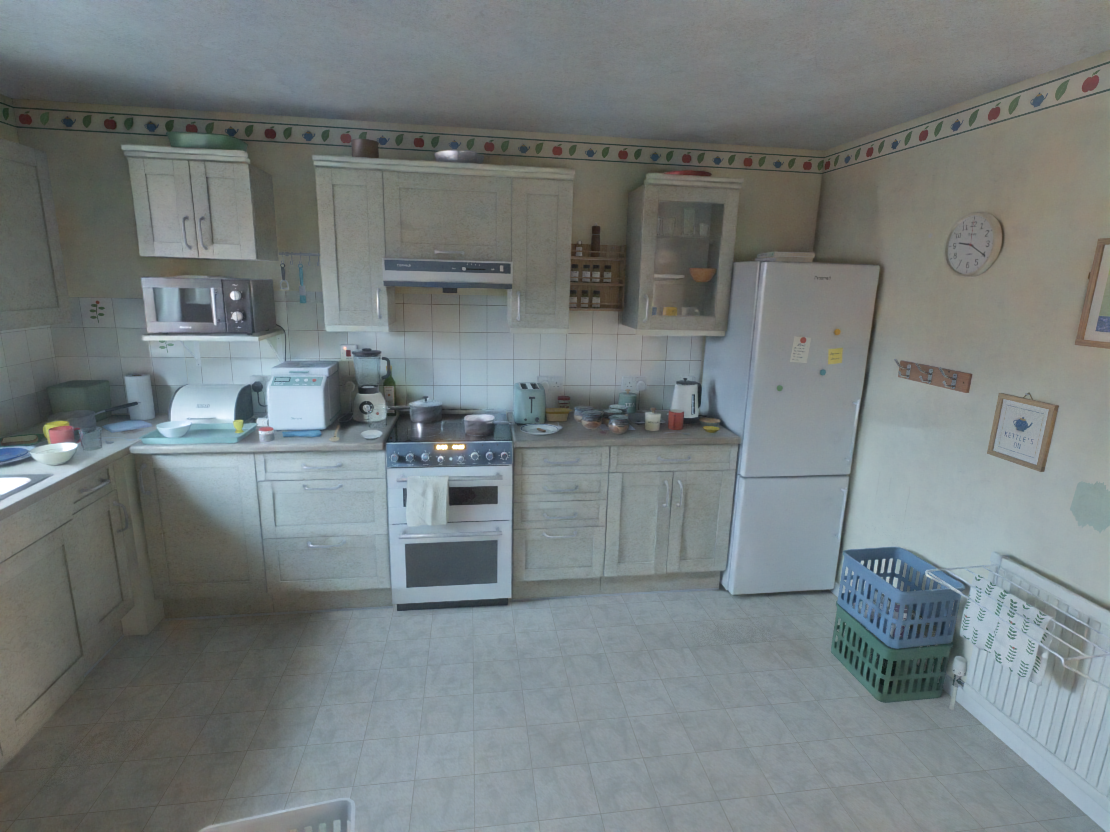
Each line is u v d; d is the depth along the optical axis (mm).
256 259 2705
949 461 2456
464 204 2782
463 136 3008
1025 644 1858
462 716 2257
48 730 2135
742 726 2244
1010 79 2112
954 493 2432
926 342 2575
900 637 2396
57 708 2227
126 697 2309
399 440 2724
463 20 1744
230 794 1895
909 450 2679
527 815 1849
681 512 3025
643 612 2997
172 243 2630
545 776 1995
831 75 2119
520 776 1992
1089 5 1552
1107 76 1838
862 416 2999
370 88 2409
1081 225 1919
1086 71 1900
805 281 2773
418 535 2752
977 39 1782
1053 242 2012
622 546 3028
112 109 2760
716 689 2444
